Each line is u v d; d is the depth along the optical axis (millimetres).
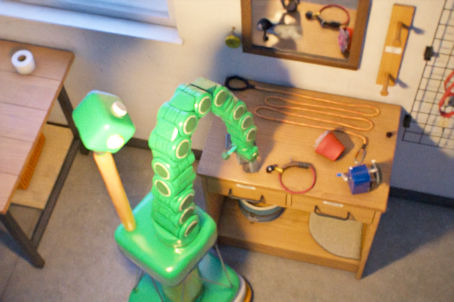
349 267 3382
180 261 2624
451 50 2538
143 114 3540
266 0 2602
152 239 2668
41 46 3244
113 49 3125
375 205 2725
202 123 3475
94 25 2993
